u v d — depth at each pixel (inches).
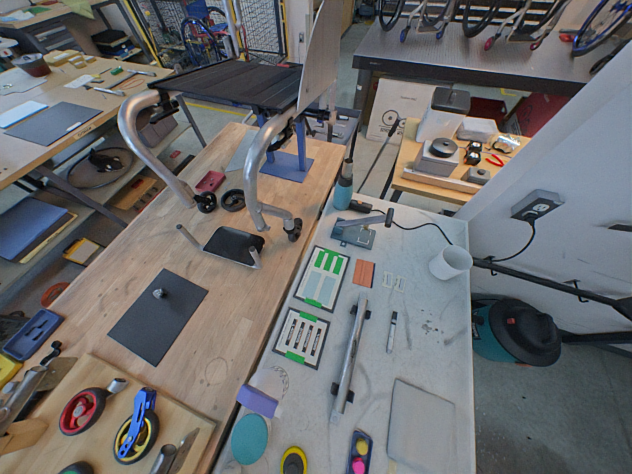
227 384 22.91
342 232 32.17
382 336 25.08
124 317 26.69
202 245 31.20
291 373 23.32
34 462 19.51
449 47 76.61
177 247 32.09
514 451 44.46
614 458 43.62
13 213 56.00
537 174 25.17
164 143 76.57
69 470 18.44
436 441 20.01
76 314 27.15
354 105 92.38
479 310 51.36
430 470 19.01
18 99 60.94
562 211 27.82
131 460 18.55
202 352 24.58
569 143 21.63
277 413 14.30
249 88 21.14
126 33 154.47
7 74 69.92
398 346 24.50
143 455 18.83
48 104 59.06
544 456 43.98
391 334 24.65
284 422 21.16
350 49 161.08
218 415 21.55
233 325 26.07
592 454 43.99
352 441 19.96
